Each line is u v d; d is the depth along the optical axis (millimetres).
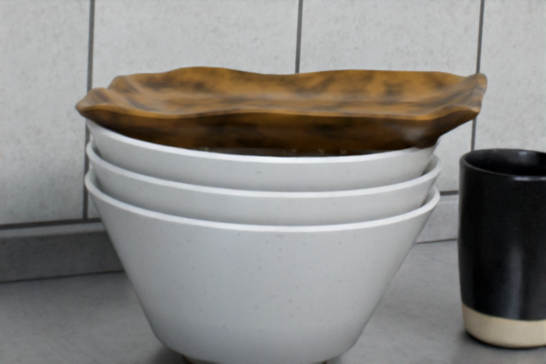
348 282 750
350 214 731
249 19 999
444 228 1072
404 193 749
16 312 870
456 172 1094
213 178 719
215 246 722
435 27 1068
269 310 743
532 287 840
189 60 982
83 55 948
